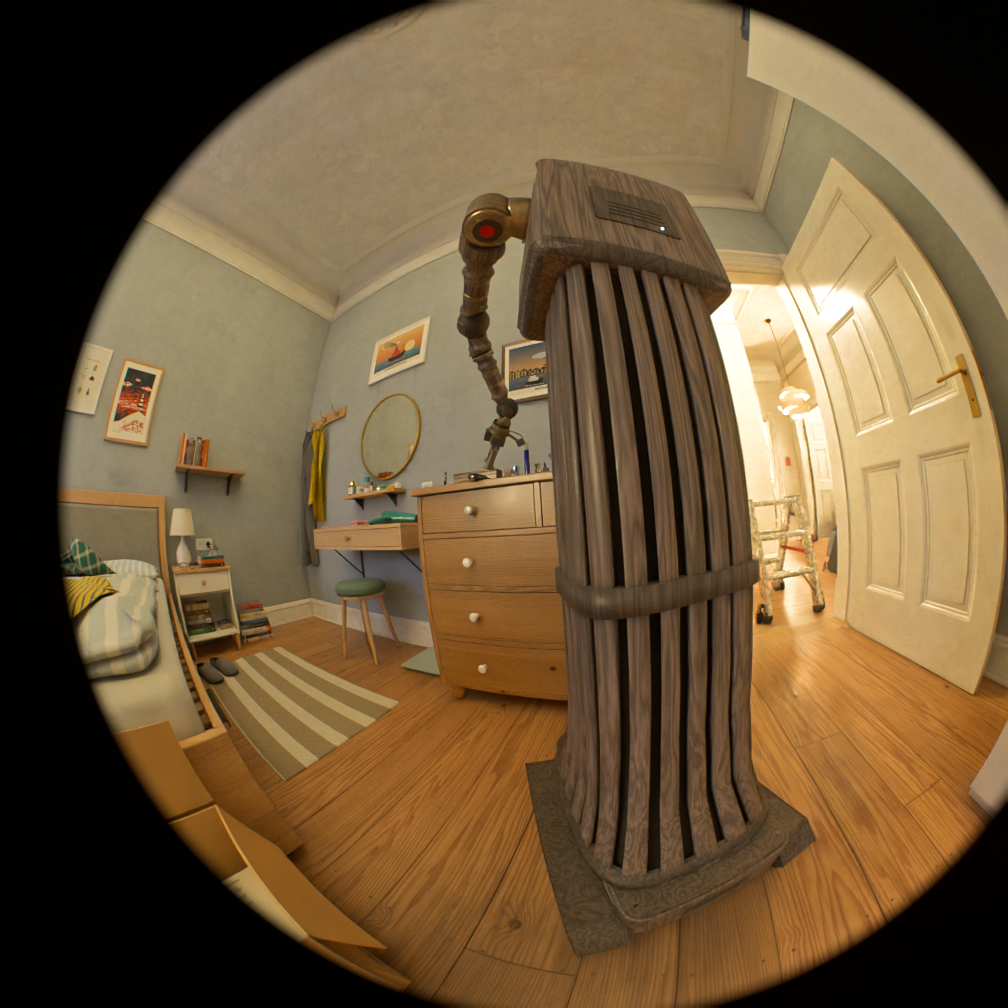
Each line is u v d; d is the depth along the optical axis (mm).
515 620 953
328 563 1797
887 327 619
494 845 337
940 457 505
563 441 354
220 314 752
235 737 294
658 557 292
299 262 1307
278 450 1633
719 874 148
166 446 546
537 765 533
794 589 1947
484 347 739
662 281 340
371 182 943
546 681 923
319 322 1864
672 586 287
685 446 311
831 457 1304
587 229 293
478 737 773
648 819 235
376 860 191
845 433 1109
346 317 1954
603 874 182
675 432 311
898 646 666
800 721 608
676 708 279
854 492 1089
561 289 330
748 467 2880
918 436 604
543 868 282
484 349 743
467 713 916
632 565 287
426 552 1032
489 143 951
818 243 789
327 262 1524
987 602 242
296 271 1349
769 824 211
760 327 3466
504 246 471
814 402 3562
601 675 286
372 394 1760
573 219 289
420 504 1045
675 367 318
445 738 742
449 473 1579
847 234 567
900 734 309
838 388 1090
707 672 318
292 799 234
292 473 1792
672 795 246
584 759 321
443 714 888
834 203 513
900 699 434
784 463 4477
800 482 4378
